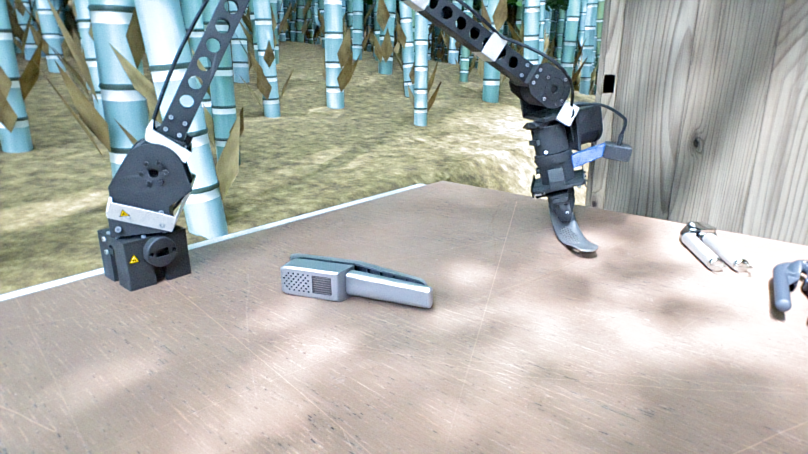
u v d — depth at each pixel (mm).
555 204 900
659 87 1137
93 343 582
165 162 696
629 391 497
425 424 453
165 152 692
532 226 977
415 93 3982
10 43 2558
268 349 570
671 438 436
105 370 532
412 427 450
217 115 2689
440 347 573
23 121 2666
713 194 1118
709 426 450
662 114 1145
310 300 683
